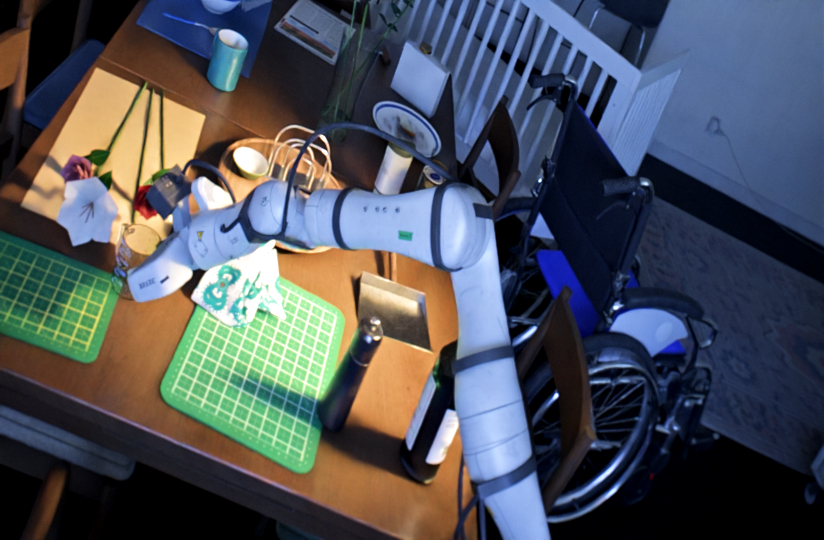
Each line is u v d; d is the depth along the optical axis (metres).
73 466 1.616
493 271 1.205
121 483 1.625
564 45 5.565
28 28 1.784
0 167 2.756
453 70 3.971
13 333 1.327
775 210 5.649
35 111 2.254
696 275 4.495
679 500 3.073
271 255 1.673
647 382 2.653
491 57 4.322
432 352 1.754
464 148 3.771
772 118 5.483
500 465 1.103
